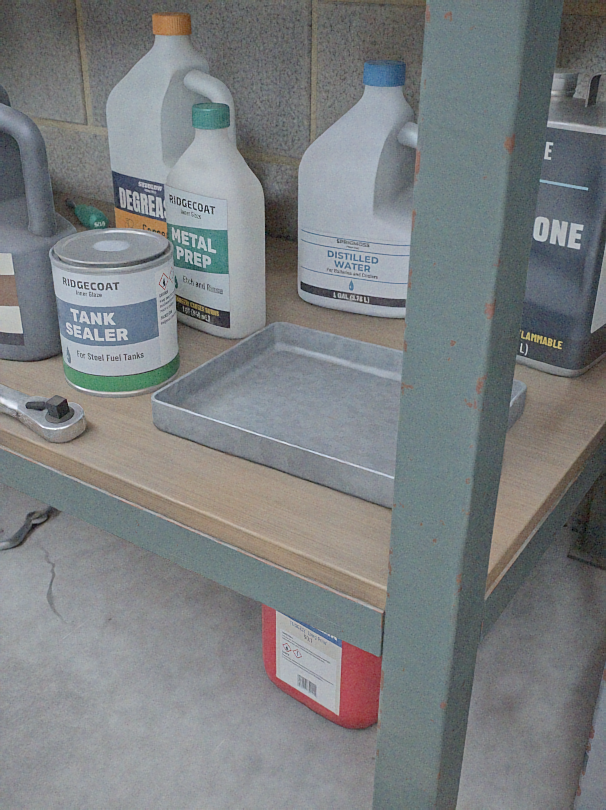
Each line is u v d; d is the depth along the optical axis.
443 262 0.461
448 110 0.428
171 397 0.771
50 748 0.836
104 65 1.315
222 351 0.898
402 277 0.947
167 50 1.013
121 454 0.722
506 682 0.914
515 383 0.779
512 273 0.467
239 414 0.776
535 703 0.889
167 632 0.975
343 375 0.845
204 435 0.724
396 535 0.552
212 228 0.870
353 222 0.937
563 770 0.819
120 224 1.133
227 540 0.648
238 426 0.702
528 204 0.460
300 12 1.105
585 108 0.779
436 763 0.613
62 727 0.858
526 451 0.731
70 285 0.767
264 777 0.809
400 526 0.548
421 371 0.495
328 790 0.798
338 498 0.668
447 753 0.622
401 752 0.629
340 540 0.623
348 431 0.751
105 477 0.702
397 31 1.046
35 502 1.192
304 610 0.628
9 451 0.762
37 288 0.839
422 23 1.025
